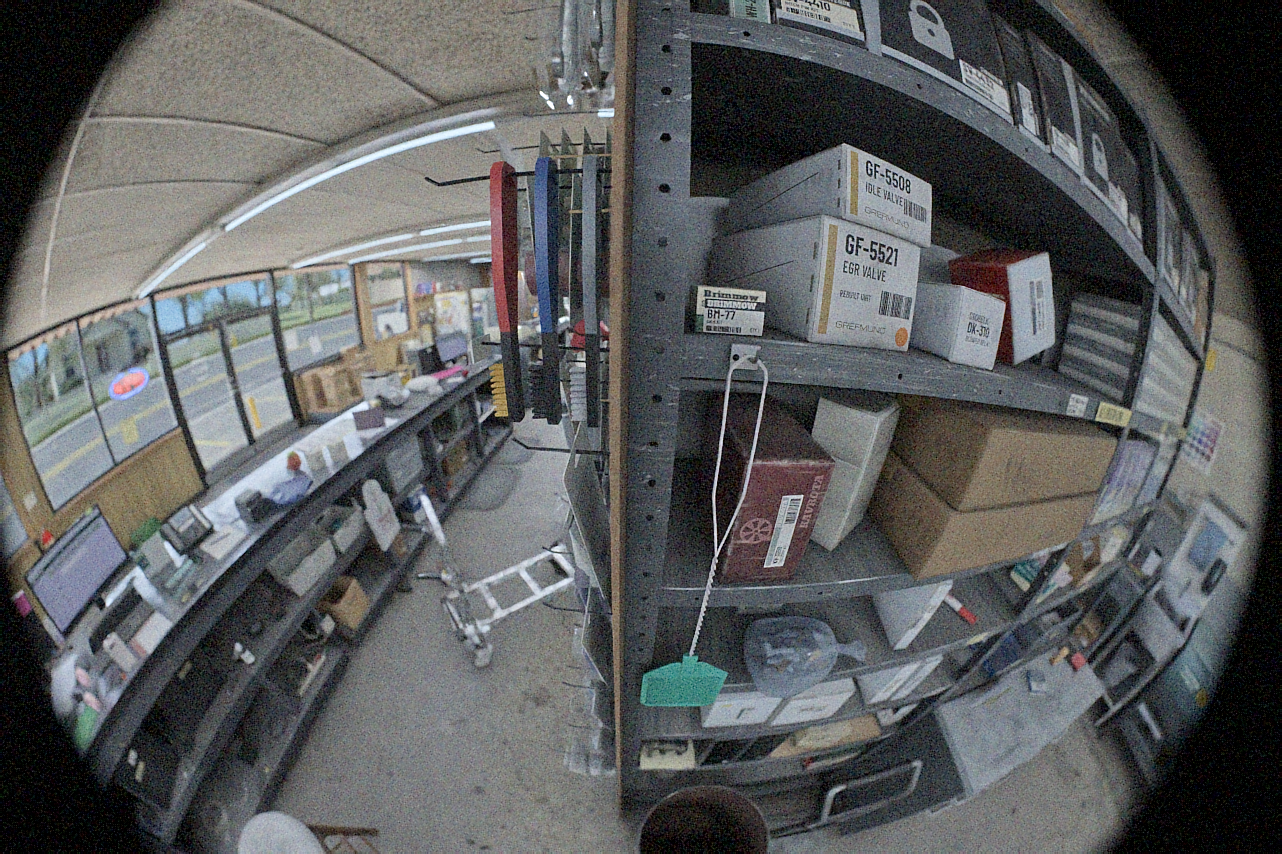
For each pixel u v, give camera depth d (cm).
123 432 128.4
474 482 330.1
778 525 32.4
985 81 12.5
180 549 72.4
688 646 53.2
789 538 33.1
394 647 160.2
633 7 11.8
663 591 36.2
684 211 21.0
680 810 95.9
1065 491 28.0
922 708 64.8
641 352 25.3
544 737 128.1
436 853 65.2
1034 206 24.1
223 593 75.3
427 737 116.6
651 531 32.2
